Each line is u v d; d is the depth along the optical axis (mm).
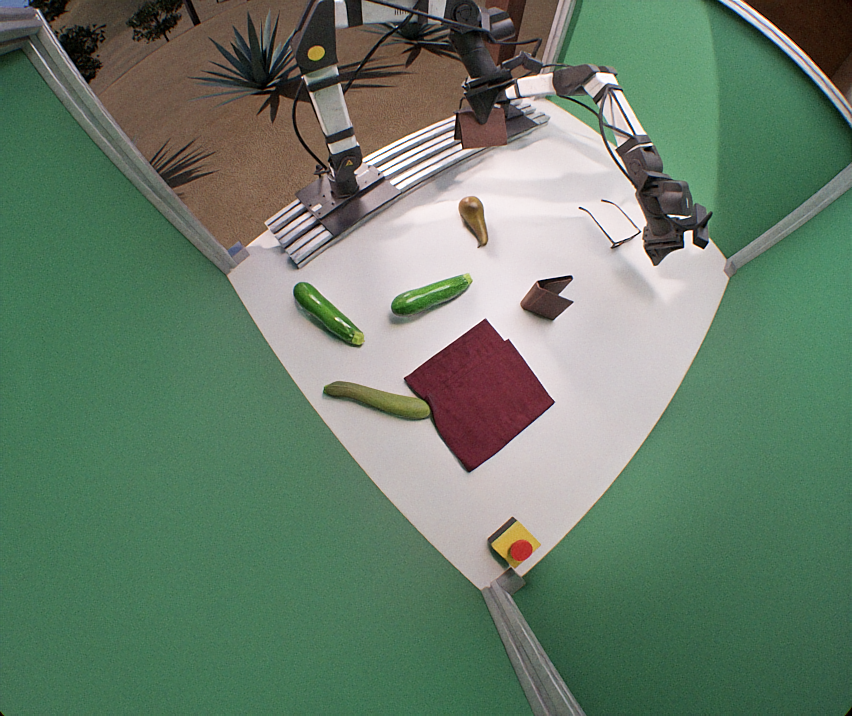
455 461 570
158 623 57
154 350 193
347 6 241
